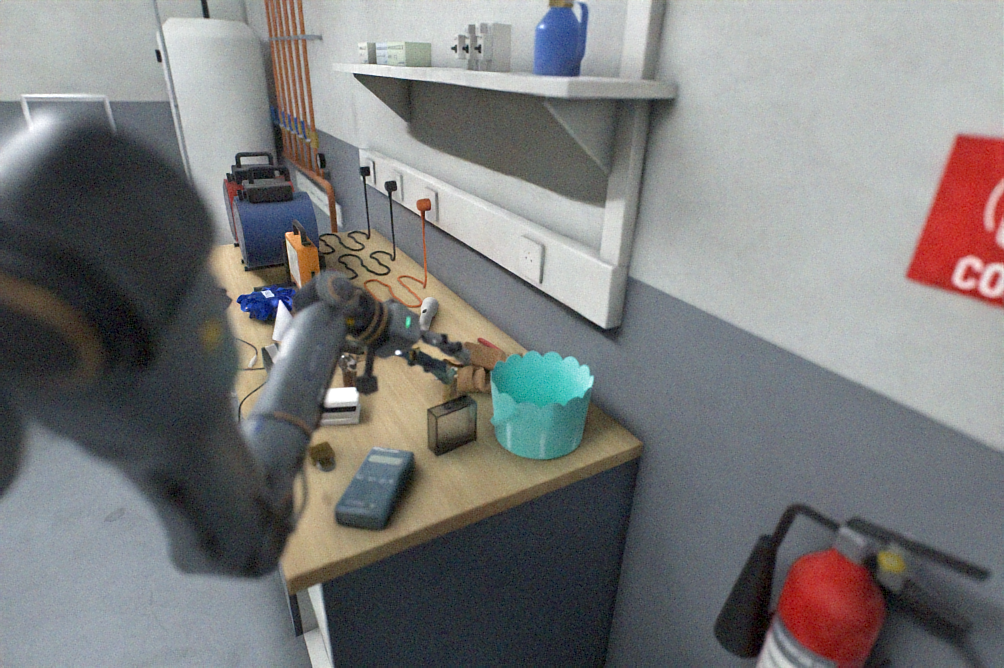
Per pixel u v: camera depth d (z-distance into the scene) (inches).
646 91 31.39
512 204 51.12
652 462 40.66
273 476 19.71
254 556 18.41
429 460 38.43
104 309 8.71
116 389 10.52
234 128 131.60
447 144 60.64
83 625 64.13
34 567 71.01
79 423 11.09
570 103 33.46
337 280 28.13
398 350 31.65
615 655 50.18
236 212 62.78
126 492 83.55
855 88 24.22
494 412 40.03
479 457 38.91
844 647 25.08
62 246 8.17
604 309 39.70
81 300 8.49
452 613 37.57
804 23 25.57
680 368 36.42
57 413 10.85
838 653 25.28
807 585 25.84
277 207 63.25
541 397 44.35
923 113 22.23
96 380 9.82
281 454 21.29
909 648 26.73
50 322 8.44
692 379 35.68
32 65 140.68
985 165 20.75
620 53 35.89
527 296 51.74
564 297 43.79
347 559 30.88
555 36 33.40
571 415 37.72
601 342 43.26
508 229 49.40
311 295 27.66
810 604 25.44
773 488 31.83
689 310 34.80
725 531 35.68
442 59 57.85
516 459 38.85
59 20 140.00
